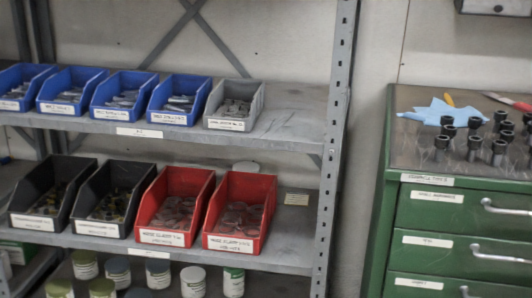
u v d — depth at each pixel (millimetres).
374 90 1816
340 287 2199
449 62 1739
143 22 1831
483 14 1515
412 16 1693
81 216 1757
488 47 1700
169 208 1854
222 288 2107
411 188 1291
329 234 1538
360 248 2102
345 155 1937
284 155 1973
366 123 1871
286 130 1490
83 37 1888
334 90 1348
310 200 1928
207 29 1802
